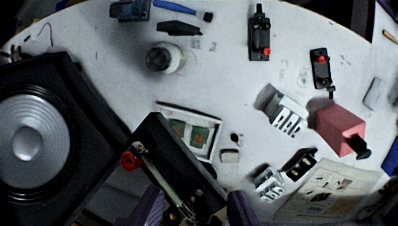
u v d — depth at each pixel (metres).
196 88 0.378
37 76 0.237
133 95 0.415
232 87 0.362
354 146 0.219
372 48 0.235
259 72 0.336
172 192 0.093
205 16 0.295
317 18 0.253
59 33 0.353
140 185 0.599
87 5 0.307
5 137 0.138
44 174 0.192
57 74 0.299
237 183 0.498
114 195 0.622
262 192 0.408
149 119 0.120
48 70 0.273
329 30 0.257
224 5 0.283
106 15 0.320
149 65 0.268
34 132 0.213
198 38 0.325
